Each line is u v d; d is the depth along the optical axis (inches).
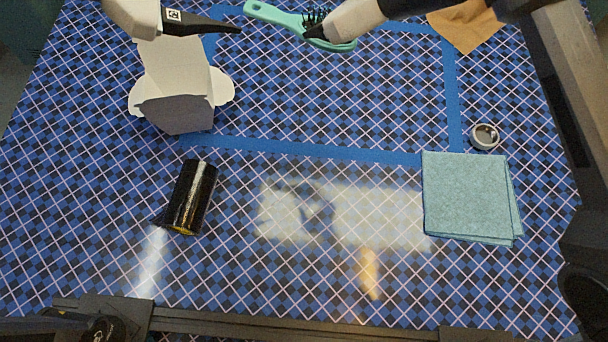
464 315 27.30
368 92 35.03
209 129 33.03
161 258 28.43
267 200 30.51
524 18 10.45
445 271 28.55
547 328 27.06
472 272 28.56
